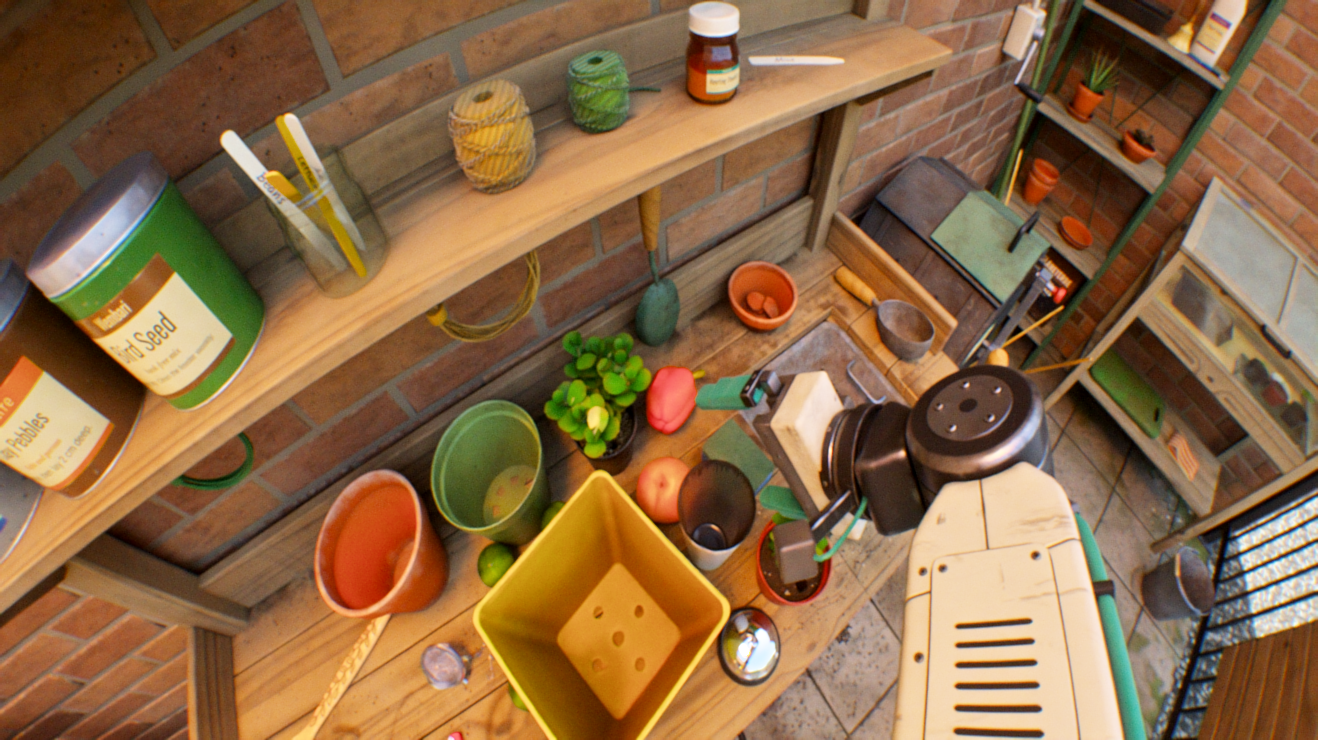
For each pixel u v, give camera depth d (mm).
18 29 134
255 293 271
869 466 242
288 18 251
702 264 701
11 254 183
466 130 286
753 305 743
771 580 481
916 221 862
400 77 331
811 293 794
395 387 527
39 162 177
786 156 713
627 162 341
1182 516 1269
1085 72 1131
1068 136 1385
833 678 1180
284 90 277
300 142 211
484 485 609
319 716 442
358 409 507
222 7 218
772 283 765
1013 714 102
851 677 1176
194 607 421
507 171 314
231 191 289
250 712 443
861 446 262
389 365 499
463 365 576
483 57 364
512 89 301
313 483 524
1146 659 1041
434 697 473
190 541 432
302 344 259
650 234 540
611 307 688
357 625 516
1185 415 1261
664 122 373
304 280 294
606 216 572
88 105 186
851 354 752
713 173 641
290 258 312
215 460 404
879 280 761
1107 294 1451
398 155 342
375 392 511
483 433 574
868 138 829
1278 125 728
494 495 614
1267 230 814
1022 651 113
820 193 761
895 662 1183
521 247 309
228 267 242
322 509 512
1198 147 971
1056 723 92
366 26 290
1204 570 1002
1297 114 671
